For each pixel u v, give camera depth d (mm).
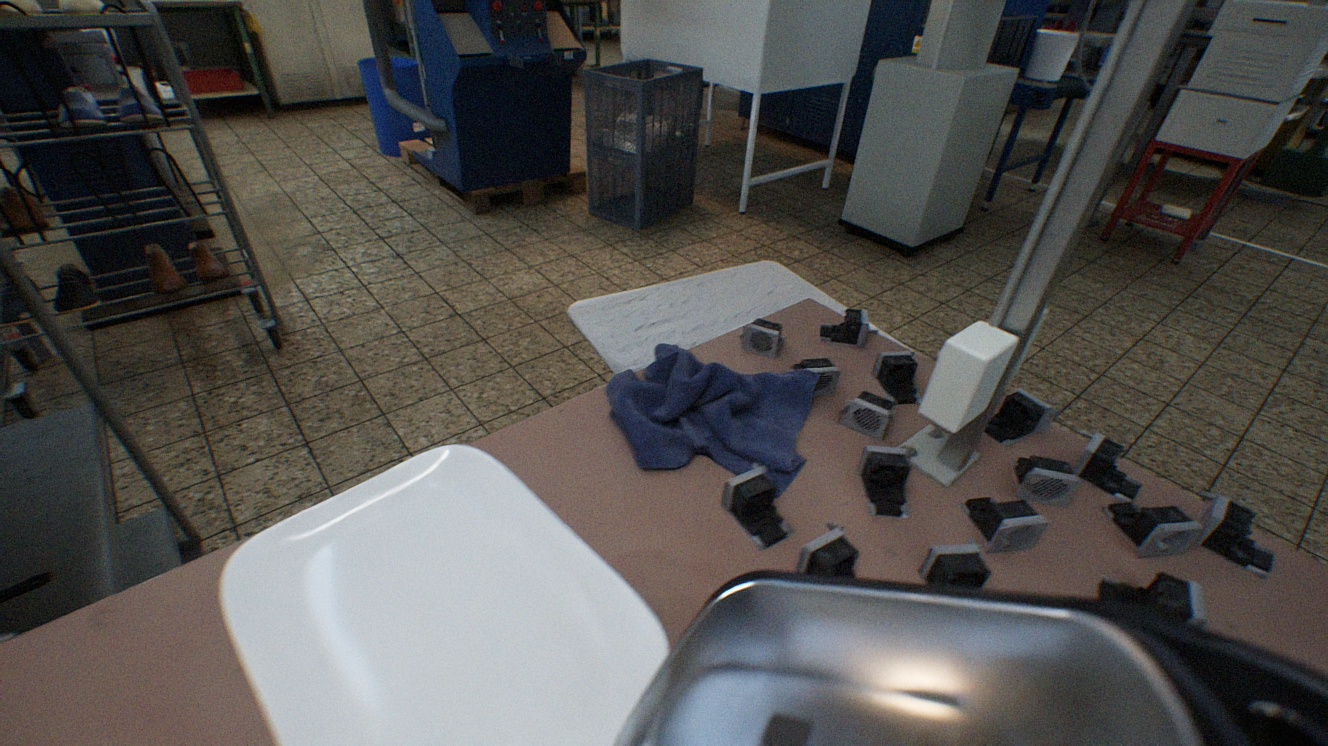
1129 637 258
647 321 2674
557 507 608
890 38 4181
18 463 1075
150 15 1678
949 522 620
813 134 4956
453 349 2446
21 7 1572
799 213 3895
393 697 445
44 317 1092
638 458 651
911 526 613
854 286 3093
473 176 3461
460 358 2398
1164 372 2588
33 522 976
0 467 1066
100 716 430
